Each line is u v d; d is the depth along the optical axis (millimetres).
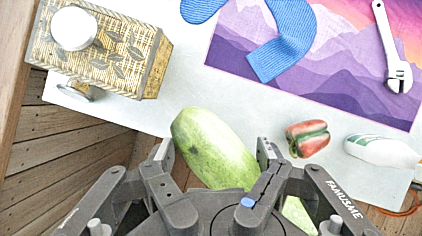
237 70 488
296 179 133
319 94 495
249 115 499
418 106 499
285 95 496
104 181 122
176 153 1505
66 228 93
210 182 163
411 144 509
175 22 479
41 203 719
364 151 433
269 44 475
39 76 551
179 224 85
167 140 171
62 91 454
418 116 503
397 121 502
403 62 475
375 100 497
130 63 377
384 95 496
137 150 1501
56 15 337
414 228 1570
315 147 433
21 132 552
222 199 110
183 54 486
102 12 373
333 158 510
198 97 495
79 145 834
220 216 100
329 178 124
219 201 109
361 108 498
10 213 600
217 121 169
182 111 168
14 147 546
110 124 1042
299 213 165
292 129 448
